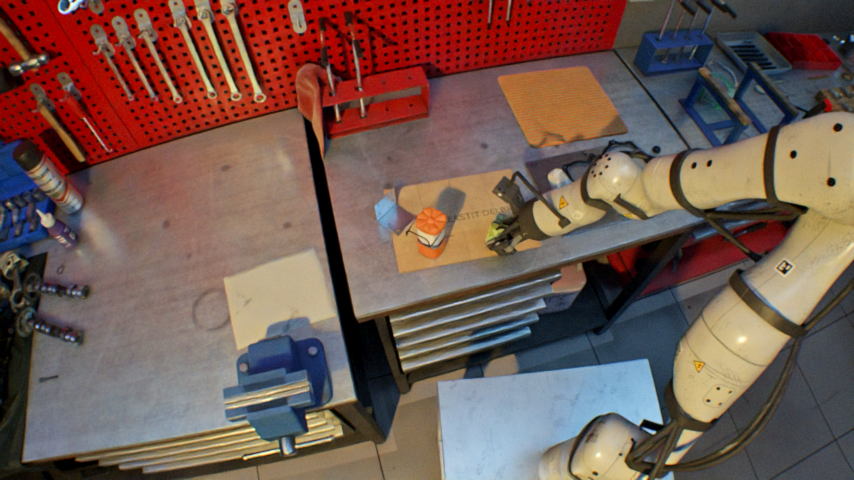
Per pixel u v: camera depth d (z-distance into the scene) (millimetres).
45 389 785
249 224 989
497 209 991
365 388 1520
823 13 1377
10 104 857
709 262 1731
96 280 920
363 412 1118
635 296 1445
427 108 1122
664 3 1218
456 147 1090
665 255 1194
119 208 1023
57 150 1017
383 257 941
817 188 309
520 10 1104
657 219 977
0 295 860
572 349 1741
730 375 394
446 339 1215
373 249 951
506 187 790
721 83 1209
